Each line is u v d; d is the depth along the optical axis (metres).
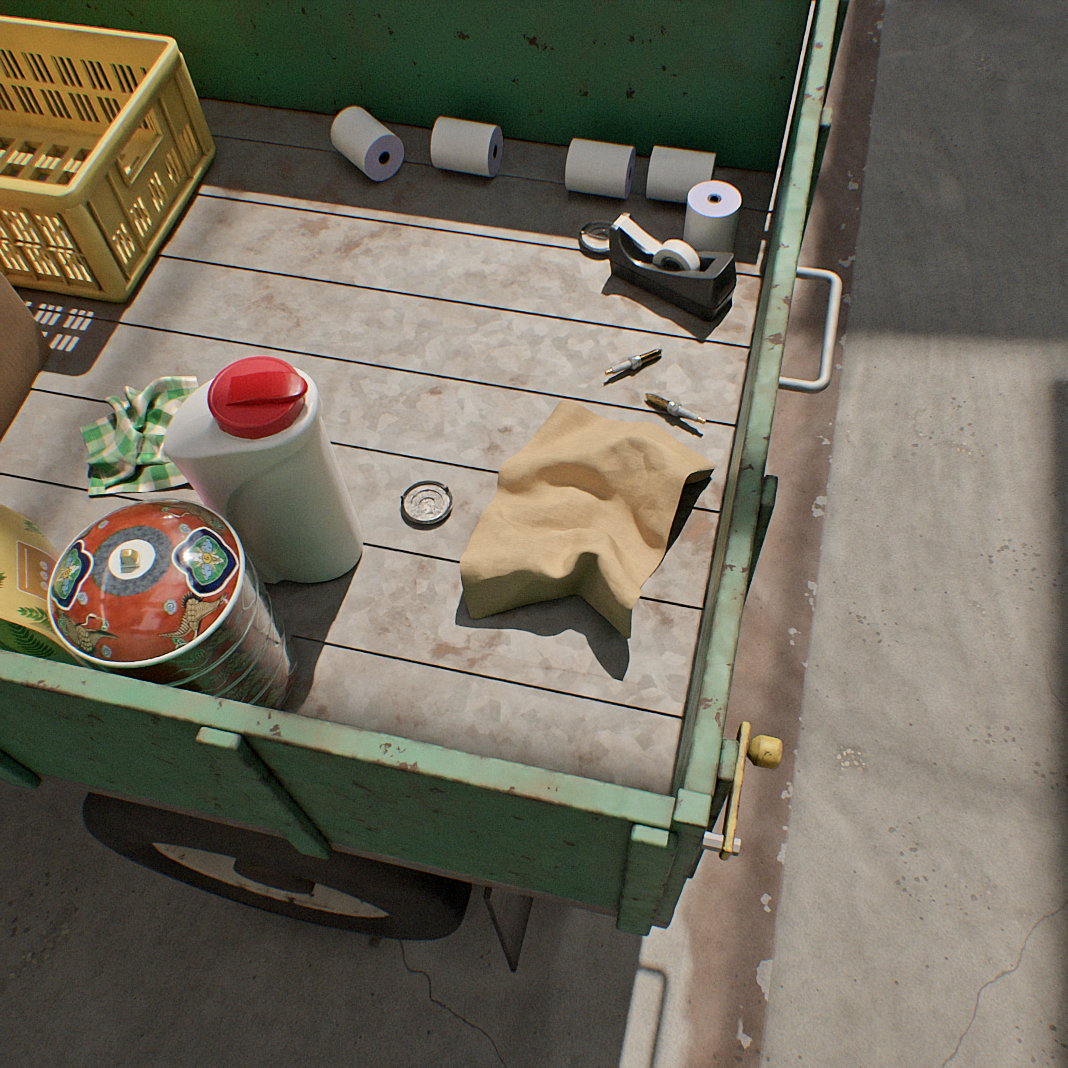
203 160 1.342
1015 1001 1.328
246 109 1.434
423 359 1.181
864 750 1.509
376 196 1.333
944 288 1.990
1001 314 1.951
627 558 1.032
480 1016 1.335
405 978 1.361
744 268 1.244
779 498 1.745
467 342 1.197
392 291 1.240
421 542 1.051
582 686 0.963
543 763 0.928
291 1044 1.323
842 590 1.649
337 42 1.317
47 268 1.261
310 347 1.195
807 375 1.885
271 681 0.909
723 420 1.124
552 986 1.351
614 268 1.235
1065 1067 1.288
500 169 1.350
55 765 0.888
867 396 1.856
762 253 1.261
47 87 1.338
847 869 1.421
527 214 1.308
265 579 1.022
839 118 2.266
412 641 0.992
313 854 0.899
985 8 2.468
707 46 1.205
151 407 1.151
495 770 0.646
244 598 0.819
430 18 1.257
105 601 0.769
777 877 1.417
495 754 0.934
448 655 0.984
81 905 1.421
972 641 1.597
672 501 1.020
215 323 1.218
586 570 0.981
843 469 1.773
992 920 1.381
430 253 1.275
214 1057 1.317
